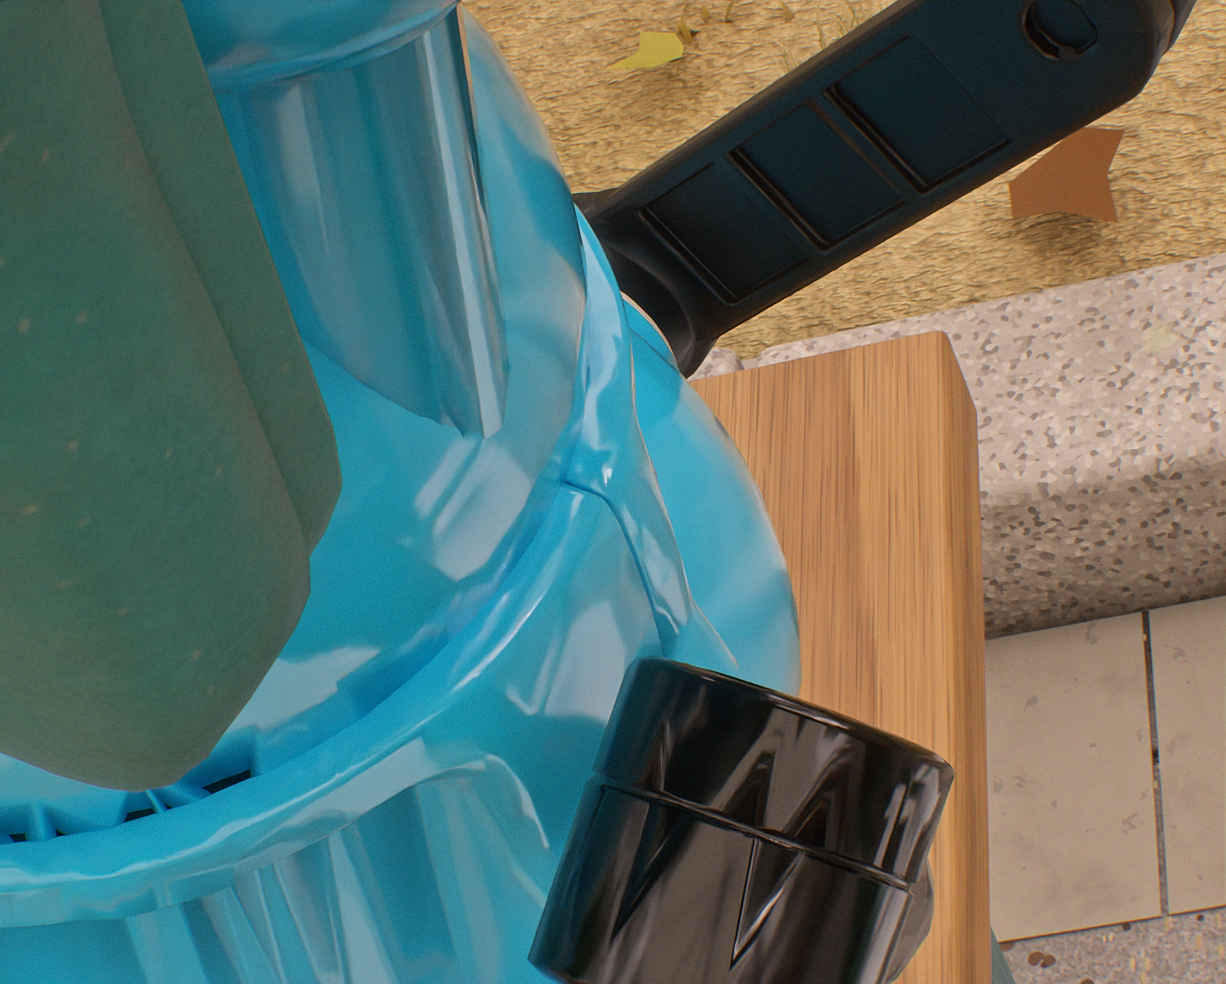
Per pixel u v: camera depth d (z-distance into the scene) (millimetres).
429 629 102
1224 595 1421
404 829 106
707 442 143
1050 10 139
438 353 96
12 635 70
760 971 89
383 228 91
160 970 105
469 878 110
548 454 106
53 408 63
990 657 1453
